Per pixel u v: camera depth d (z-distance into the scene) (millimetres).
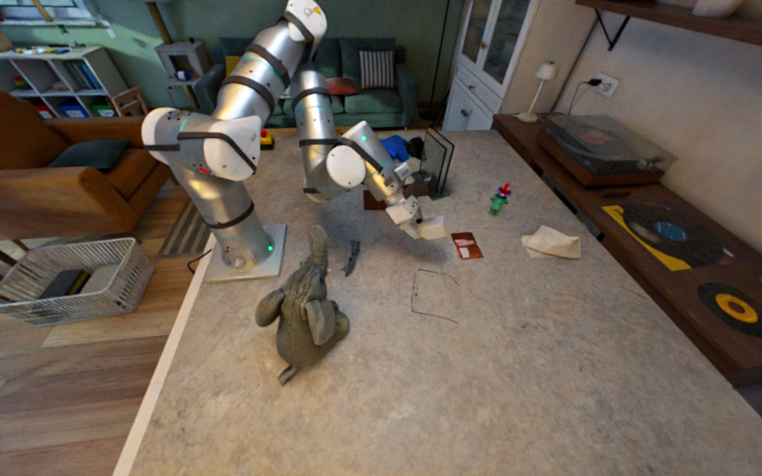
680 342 687
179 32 2827
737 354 683
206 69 2924
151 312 1561
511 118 1633
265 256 811
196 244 1915
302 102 703
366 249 874
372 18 2929
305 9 640
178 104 3326
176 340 663
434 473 503
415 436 541
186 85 3042
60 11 2658
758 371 720
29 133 1688
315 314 517
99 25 2715
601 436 548
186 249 1882
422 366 632
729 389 614
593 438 545
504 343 674
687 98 1098
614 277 821
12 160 1587
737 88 959
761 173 917
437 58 3288
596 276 822
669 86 1155
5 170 1482
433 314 723
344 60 2900
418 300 751
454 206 1033
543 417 568
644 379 624
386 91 2888
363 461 512
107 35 2778
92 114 3001
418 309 732
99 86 2912
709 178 1049
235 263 756
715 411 583
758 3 898
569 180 1195
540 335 690
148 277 1718
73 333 1468
